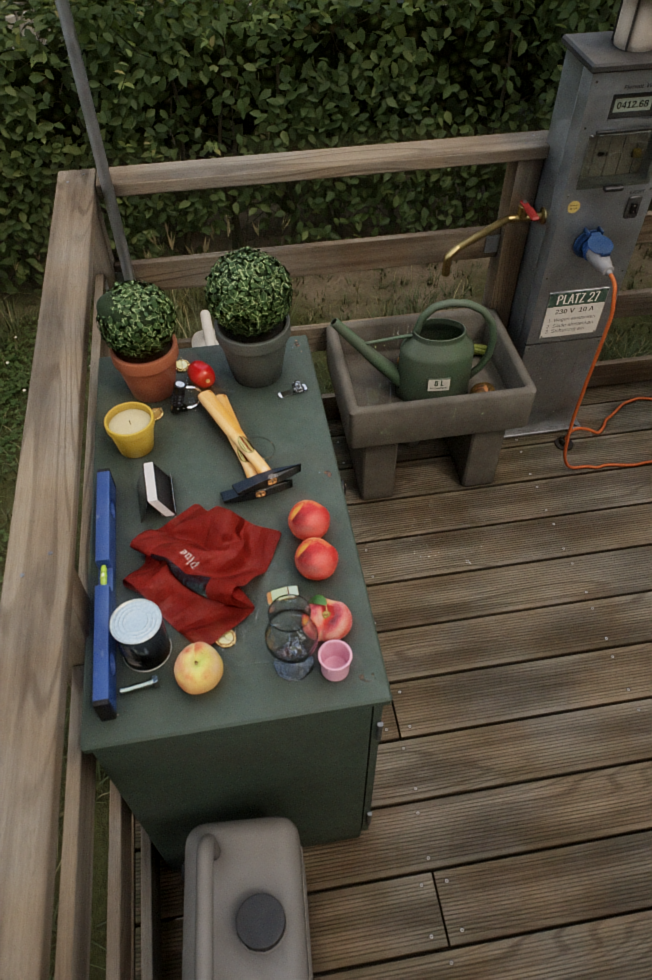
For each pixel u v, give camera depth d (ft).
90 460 4.950
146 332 4.424
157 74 10.361
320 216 14.011
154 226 11.722
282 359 4.949
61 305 4.750
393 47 10.820
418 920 5.114
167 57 9.758
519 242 6.800
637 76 5.352
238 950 3.647
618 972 4.913
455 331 6.778
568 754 5.846
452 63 11.265
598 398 8.453
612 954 4.979
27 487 3.771
